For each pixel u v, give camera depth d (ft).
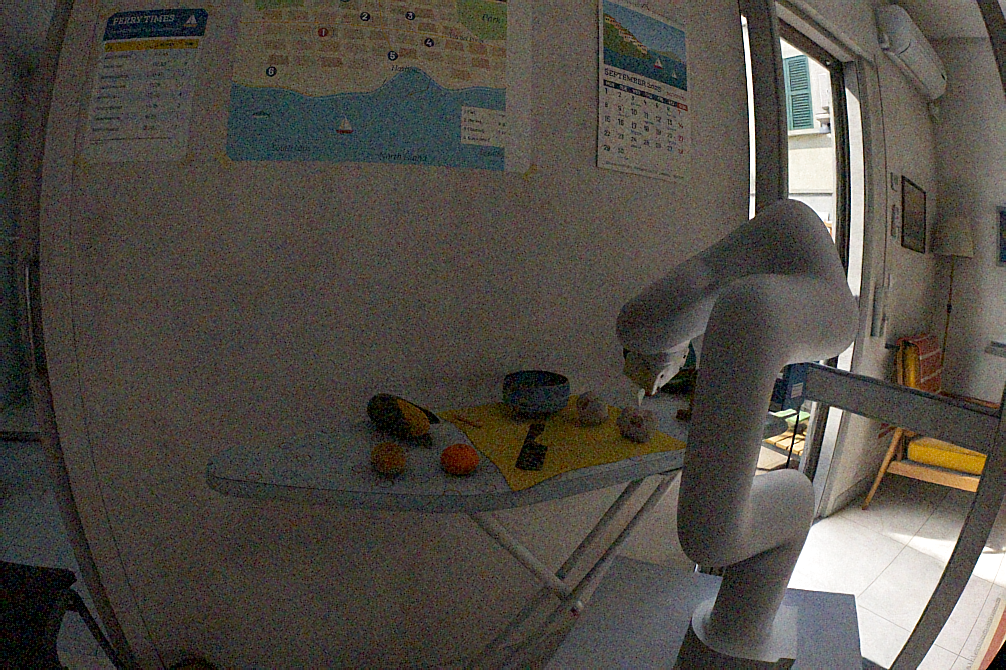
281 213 2.744
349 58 2.733
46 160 2.056
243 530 2.897
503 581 3.781
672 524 4.505
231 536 2.868
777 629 1.445
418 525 3.395
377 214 2.971
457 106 3.049
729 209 4.154
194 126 2.450
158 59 2.268
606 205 3.604
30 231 2.289
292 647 3.136
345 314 2.987
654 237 3.830
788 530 1.297
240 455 2.232
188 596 2.775
